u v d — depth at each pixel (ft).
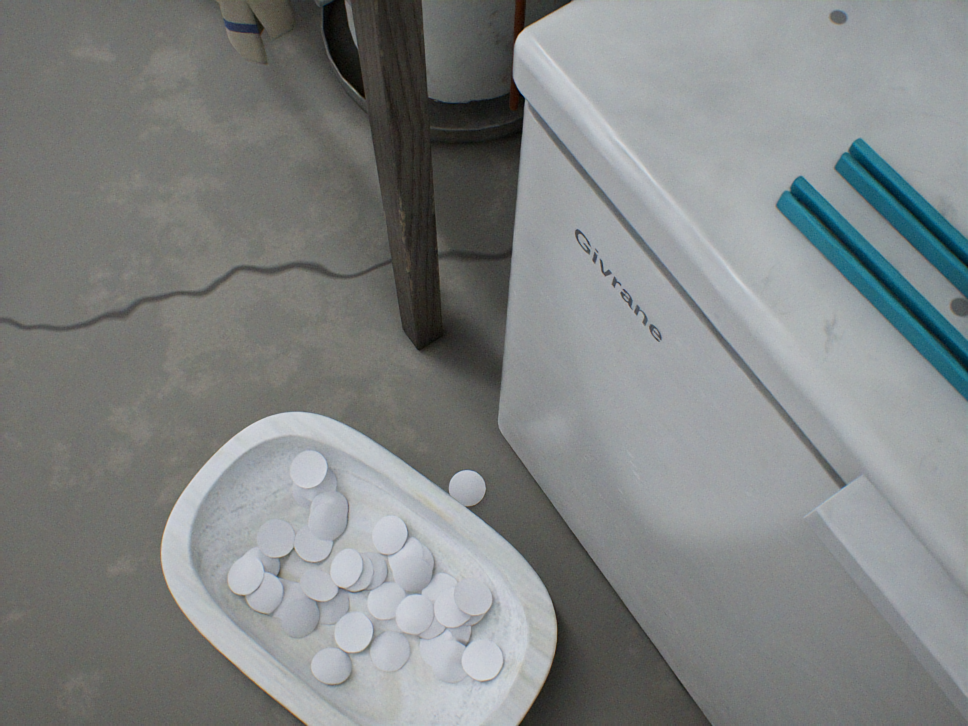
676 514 3.019
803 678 2.840
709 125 2.059
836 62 2.115
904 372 1.871
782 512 2.324
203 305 4.985
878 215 1.987
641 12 2.158
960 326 1.904
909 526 1.825
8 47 5.523
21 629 4.434
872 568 1.805
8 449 4.721
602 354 2.801
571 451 3.687
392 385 4.841
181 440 4.740
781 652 2.881
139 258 5.074
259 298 4.999
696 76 2.101
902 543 1.821
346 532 4.496
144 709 4.319
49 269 5.050
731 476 2.473
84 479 4.672
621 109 2.072
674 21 2.150
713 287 1.976
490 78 5.058
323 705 4.032
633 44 2.129
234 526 4.432
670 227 2.005
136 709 4.318
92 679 4.361
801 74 2.104
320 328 4.944
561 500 4.290
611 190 2.132
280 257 5.079
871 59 2.118
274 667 4.083
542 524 4.607
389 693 4.231
